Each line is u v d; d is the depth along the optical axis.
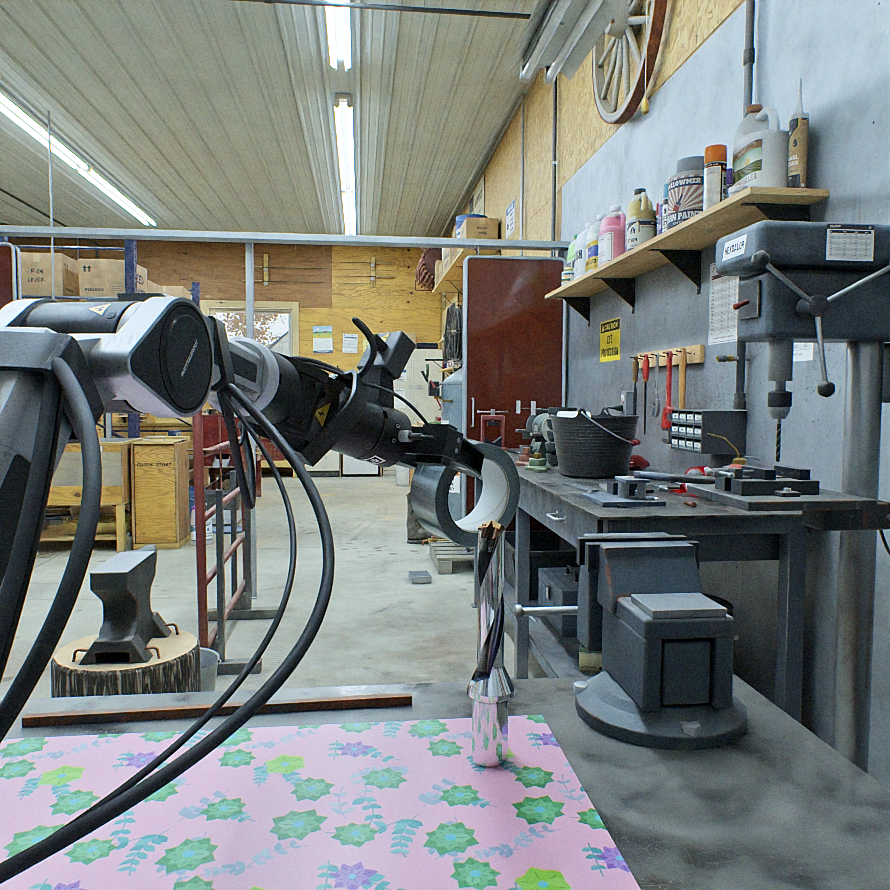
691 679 0.716
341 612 4.146
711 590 2.662
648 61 3.077
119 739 0.713
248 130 6.406
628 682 0.746
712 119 2.647
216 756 0.680
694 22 2.789
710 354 2.666
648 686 0.706
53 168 7.585
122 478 5.614
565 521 2.333
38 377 0.313
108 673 1.883
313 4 4.096
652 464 3.197
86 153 7.067
